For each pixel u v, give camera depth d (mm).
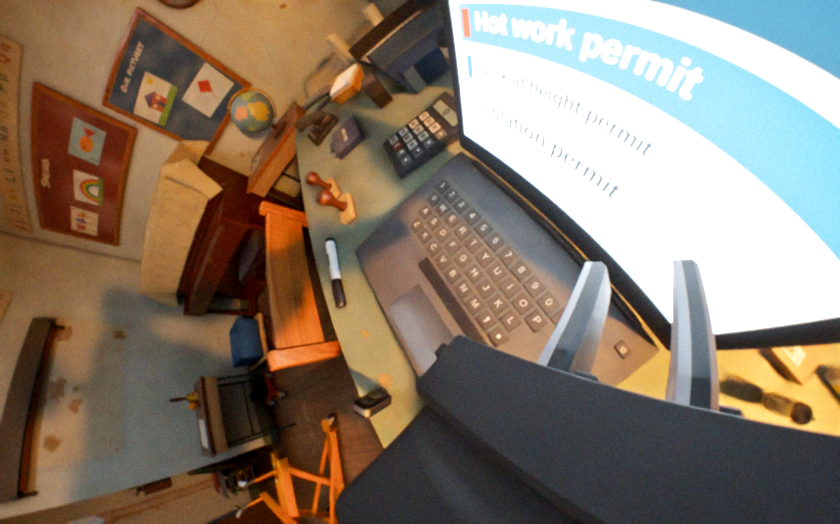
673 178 69
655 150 71
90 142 506
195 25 549
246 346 1471
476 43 126
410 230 280
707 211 58
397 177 341
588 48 69
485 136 203
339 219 387
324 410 1208
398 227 291
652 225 92
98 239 825
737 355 84
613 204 113
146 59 495
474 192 250
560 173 143
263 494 668
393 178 345
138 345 912
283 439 1350
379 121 419
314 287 1561
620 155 91
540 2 69
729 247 53
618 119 80
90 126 465
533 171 171
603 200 119
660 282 100
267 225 388
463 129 232
